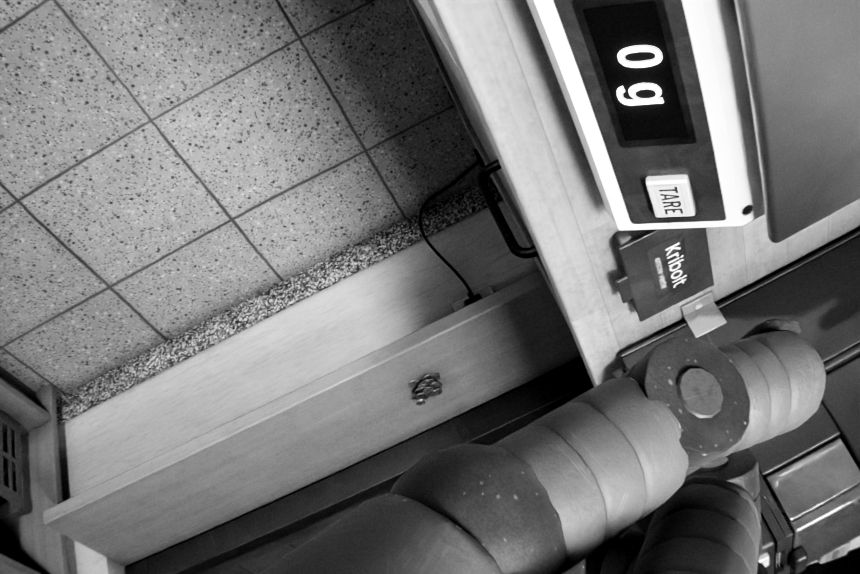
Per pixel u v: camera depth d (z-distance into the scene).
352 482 1.672
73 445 1.896
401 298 1.792
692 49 0.424
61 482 1.850
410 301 1.779
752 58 0.405
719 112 0.458
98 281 1.759
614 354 0.757
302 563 0.087
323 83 1.576
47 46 1.345
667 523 0.115
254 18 1.434
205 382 1.856
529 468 0.100
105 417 1.906
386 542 0.088
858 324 0.680
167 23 1.389
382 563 0.085
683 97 0.455
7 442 1.775
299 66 1.533
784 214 0.507
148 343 1.940
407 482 0.100
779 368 0.120
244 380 1.821
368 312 1.802
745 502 0.121
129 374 1.937
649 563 0.106
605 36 0.430
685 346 0.115
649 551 0.111
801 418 0.122
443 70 1.422
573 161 0.567
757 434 0.118
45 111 1.433
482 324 1.478
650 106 0.466
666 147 0.493
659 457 0.106
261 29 1.454
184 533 1.707
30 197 1.553
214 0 1.386
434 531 0.090
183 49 1.435
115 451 1.842
